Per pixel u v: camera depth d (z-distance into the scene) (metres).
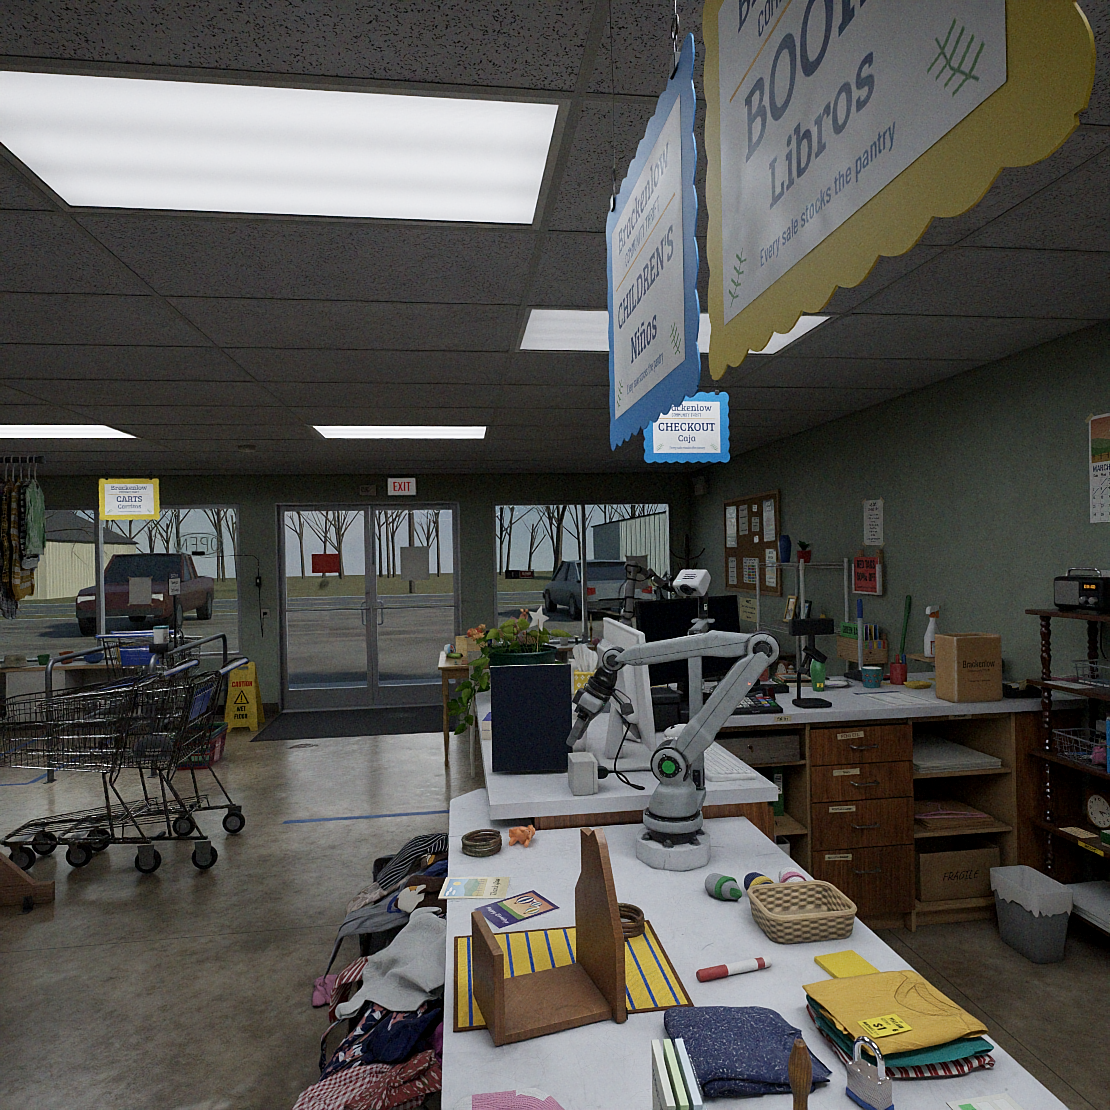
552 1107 0.941
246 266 2.247
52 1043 2.431
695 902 1.506
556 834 1.888
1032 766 3.087
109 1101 2.163
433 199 1.863
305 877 3.665
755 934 1.376
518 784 2.078
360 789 5.049
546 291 2.515
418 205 1.893
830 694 3.285
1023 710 3.049
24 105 1.450
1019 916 2.832
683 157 0.805
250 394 3.976
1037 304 2.750
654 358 0.936
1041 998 2.568
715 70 0.704
